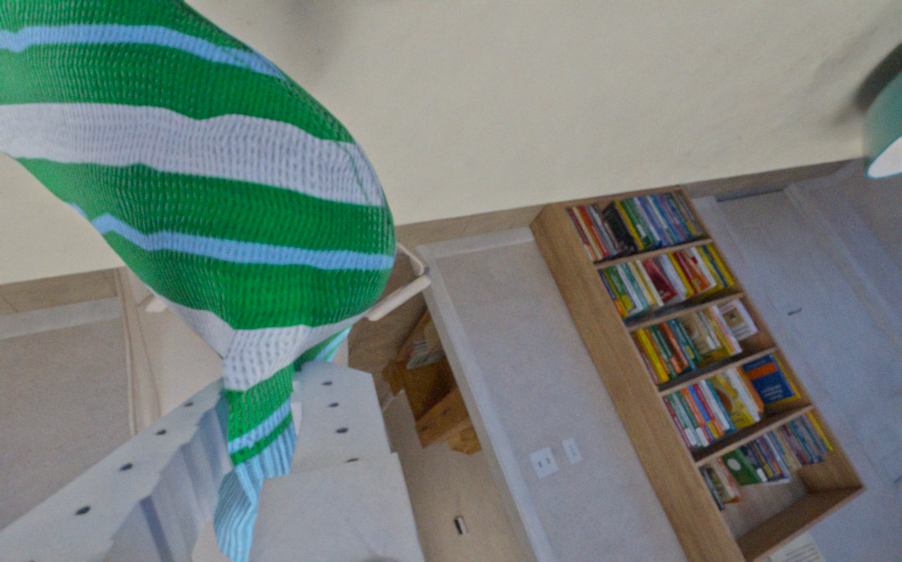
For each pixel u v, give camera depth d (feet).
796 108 1.621
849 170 13.250
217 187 0.318
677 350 8.035
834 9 1.200
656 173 1.680
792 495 8.570
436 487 15.790
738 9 1.069
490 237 8.975
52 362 6.053
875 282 12.233
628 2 0.935
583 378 8.372
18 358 5.962
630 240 8.826
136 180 0.332
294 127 0.331
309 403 0.329
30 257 0.964
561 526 7.179
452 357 8.003
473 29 0.860
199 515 0.313
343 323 0.375
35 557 0.220
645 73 1.153
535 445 7.586
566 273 8.674
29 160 0.419
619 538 7.377
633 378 7.765
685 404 7.620
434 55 0.880
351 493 0.201
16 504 5.390
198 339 3.213
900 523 9.205
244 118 0.324
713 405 7.806
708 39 1.125
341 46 0.795
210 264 0.319
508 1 0.834
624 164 1.533
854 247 12.597
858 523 8.899
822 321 11.363
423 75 0.913
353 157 0.350
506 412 7.668
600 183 1.593
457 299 8.252
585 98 1.156
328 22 0.749
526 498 7.153
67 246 0.974
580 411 8.085
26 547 0.225
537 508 7.180
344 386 0.349
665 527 7.685
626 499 7.680
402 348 12.339
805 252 12.296
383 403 19.021
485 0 0.816
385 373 14.702
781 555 7.551
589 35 0.976
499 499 11.998
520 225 9.206
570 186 1.535
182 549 0.284
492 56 0.933
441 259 8.489
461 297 8.293
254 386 0.330
